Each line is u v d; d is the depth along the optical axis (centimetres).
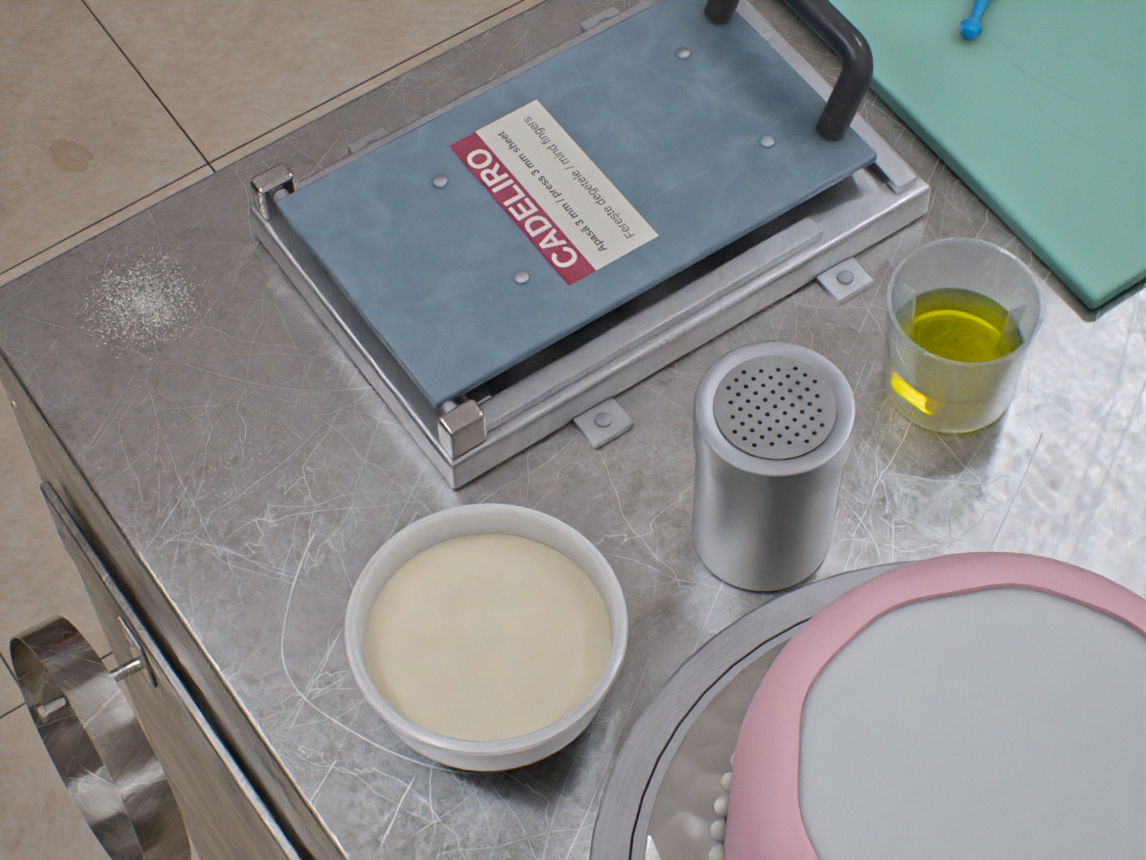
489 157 110.6
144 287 112.1
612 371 106.7
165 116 233.4
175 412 108.3
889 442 107.0
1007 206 112.7
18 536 207.9
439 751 94.1
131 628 113.7
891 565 92.8
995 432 107.2
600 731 99.5
